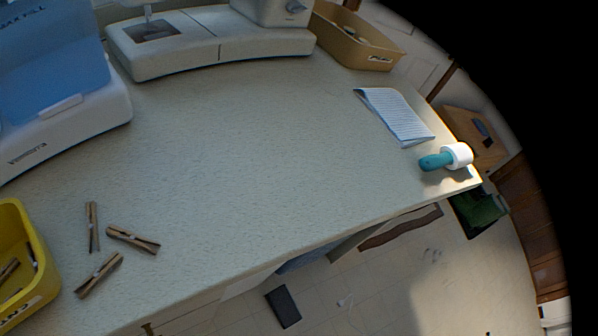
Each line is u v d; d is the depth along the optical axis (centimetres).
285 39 36.5
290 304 126.5
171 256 39.5
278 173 40.4
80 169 40.8
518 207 117.0
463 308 129.7
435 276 131.3
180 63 39.1
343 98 41.9
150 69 38.5
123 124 41.4
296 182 40.3
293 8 28.4
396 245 132.7
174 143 41.0
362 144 40.9
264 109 41.5
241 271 39.3
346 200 40.0
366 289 131.1
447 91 83.6
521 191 104.0
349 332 129.7
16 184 40.9
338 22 42.5
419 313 129.9
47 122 32.8
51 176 40.9
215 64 42.6
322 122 41.3
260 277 107.1
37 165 41.1
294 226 39.7
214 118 41.3
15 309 33.2
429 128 41.7
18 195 40.7
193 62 39.6
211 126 41.2
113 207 40.2
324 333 129.8
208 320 90.4
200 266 39.4
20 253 39.5
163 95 41.9
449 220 134.0
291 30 35.5
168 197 40.2
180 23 35.7
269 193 40.1
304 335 129.8
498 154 91.2
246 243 39.6
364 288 131.2
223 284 40.2
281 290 126.1
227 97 41.7
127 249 39.7
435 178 40.5
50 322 39.1
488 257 132.1
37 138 34.4
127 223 40.0
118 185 40.5
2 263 39.4
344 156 40.7
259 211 39.9
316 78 42.3
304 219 39.8
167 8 40.3
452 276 131.2
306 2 27.0
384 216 40.0
